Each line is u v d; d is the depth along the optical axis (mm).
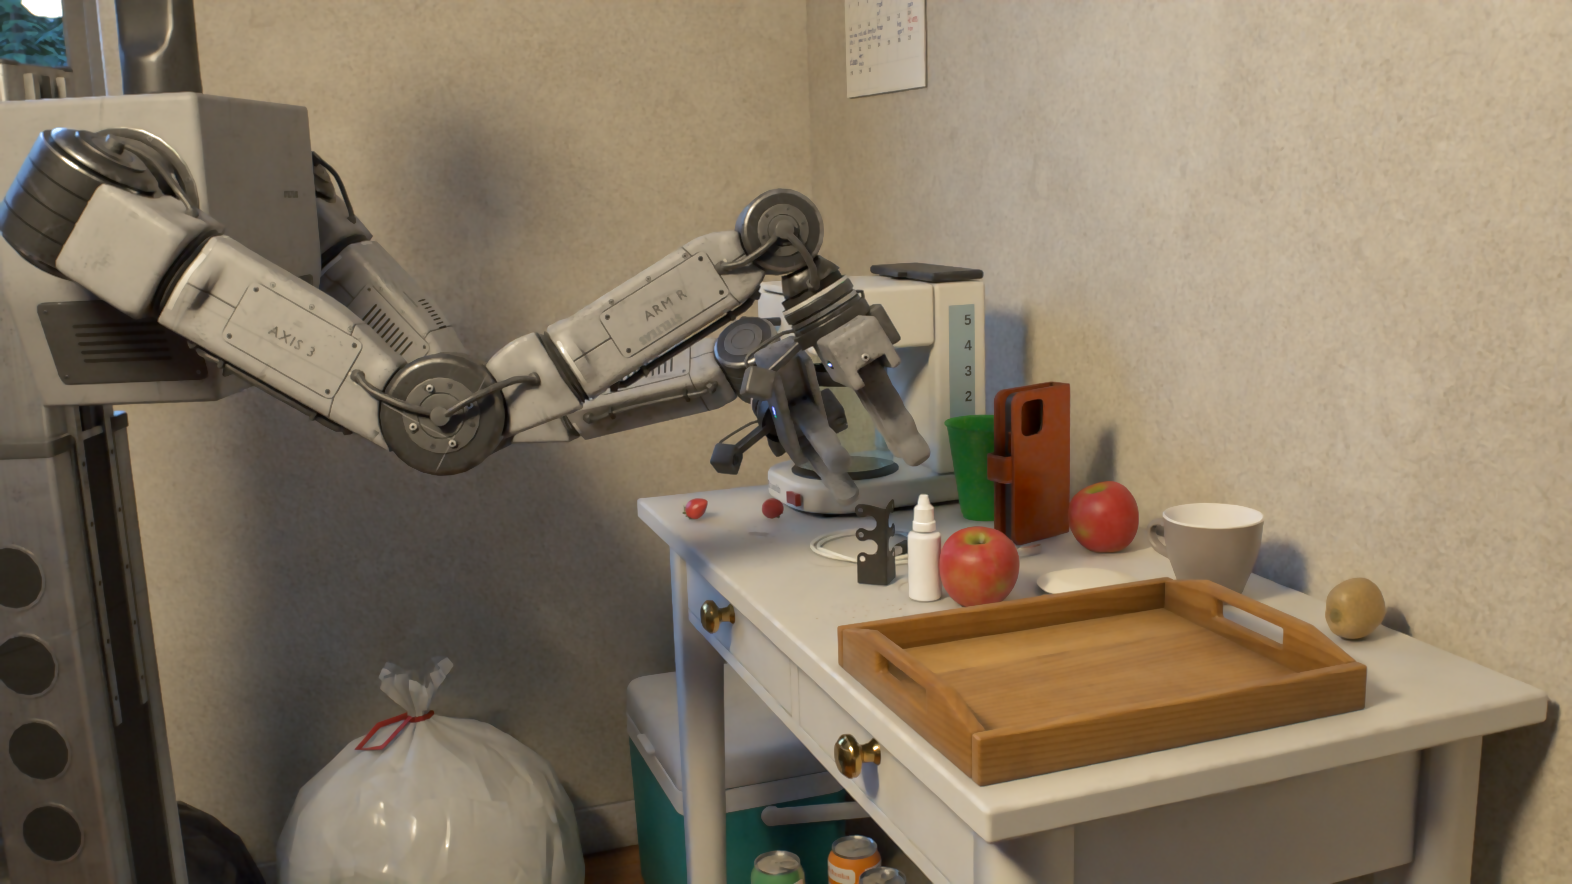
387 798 1883
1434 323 1068
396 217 2108
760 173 2287
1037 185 1622
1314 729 929
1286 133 1207
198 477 2078
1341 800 977
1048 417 1403
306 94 2035
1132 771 877
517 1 2111
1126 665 1036
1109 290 1500
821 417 1326
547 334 1137
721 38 2226
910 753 936
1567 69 930
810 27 2255
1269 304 1252
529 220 2176
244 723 2163
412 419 1099
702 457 2339
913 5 1873
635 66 2188
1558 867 1000
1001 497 1406
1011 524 1395
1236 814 946
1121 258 1472
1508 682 996
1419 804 1003
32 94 1258
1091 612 1142
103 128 1158
